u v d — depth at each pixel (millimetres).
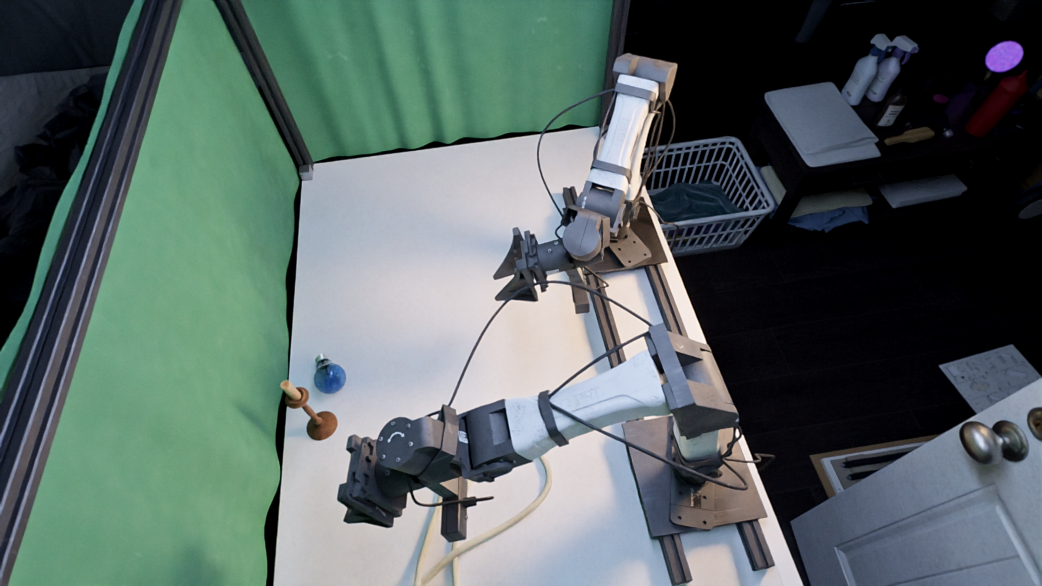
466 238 1333
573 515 986
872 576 1362
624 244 1251
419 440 621
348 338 1193
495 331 1192
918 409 1944
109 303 659
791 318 2151
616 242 1254
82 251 569
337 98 1348
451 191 1417
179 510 739
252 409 998
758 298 2204
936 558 1146
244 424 950
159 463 717
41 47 2542
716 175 2569
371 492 689
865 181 2014
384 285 1265
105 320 643
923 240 2335
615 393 619
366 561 956
